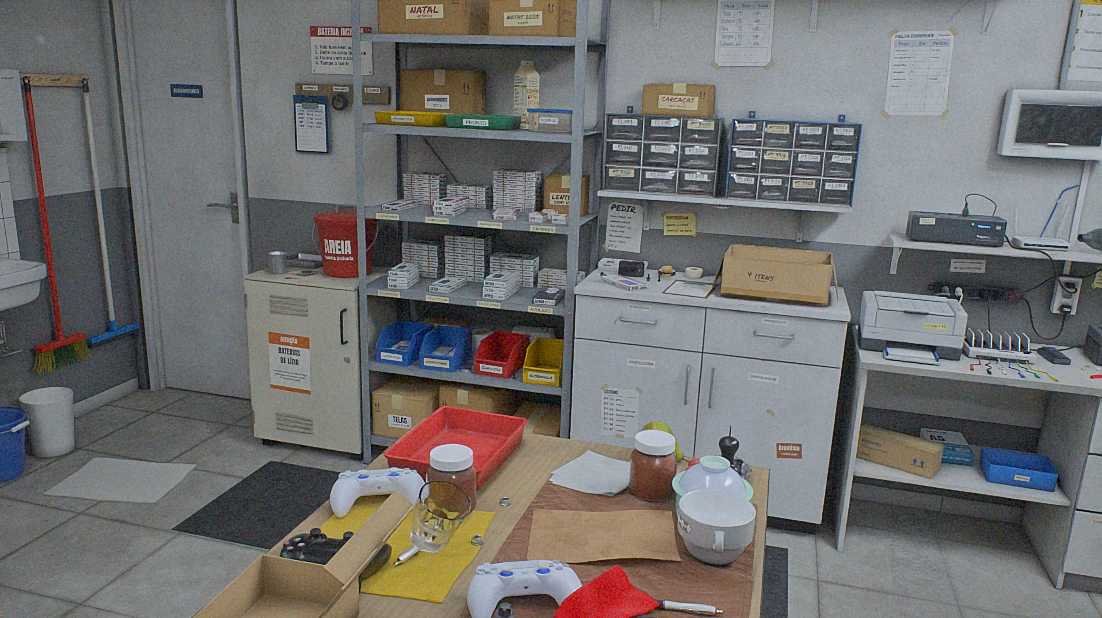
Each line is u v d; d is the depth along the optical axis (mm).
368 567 1191
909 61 2995
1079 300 3035
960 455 3039
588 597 1144
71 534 2961
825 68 3080
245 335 4164
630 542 1329
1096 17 2810
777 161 3198
